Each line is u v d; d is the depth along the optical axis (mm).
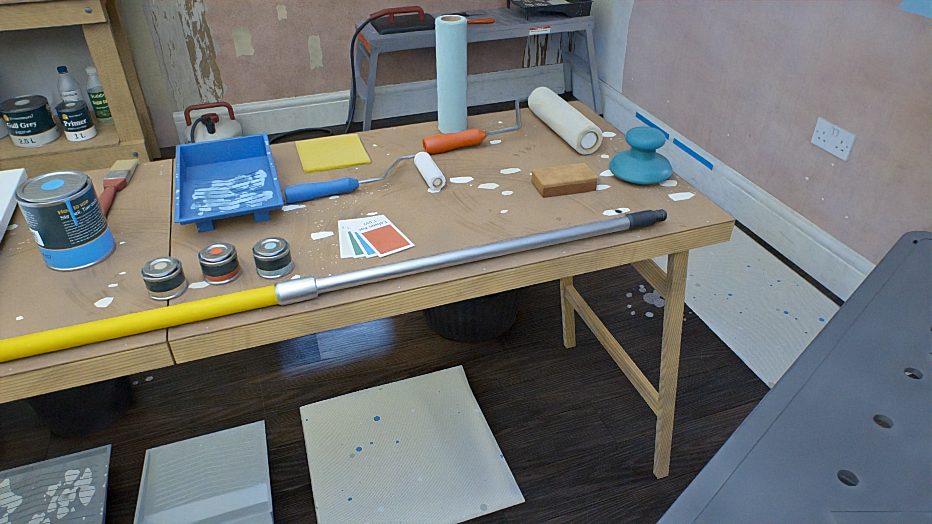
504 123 1411
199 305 864
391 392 1739
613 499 1497
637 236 1044
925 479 630
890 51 1790
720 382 1795
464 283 964
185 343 860
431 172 1160
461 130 1364
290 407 1729
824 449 660
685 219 1086
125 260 997
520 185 1184
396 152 1298
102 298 921
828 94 2007
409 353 1895
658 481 1536
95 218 968
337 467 1559
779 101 2197
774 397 716
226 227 1073
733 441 667
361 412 1693
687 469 1563
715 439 1635
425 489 1509
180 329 866
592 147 1278
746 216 2433
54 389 832
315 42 2999
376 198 1148
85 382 842
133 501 1499
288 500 1499
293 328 905
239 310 881
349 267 979
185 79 2900
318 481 1530
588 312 1672
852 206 2004
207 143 1231
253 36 2896
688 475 1549
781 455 654
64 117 2488
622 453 1602
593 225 1022
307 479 1545
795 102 2134
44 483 1483
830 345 783
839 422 688
